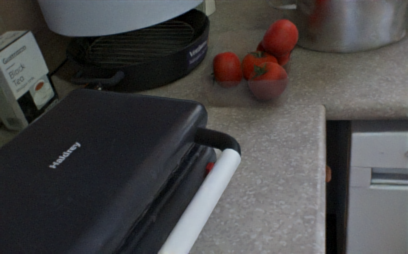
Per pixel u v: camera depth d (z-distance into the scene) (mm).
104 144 483
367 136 722
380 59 774
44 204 415
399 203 799
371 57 786
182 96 784
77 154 476
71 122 536
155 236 461
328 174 698
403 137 707
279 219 504
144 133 488
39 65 785
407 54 773
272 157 599
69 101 584
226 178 447
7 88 723
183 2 737
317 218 496
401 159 733
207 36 856
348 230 875
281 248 469
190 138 498
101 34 720
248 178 572
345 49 803
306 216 501
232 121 690
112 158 458
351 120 759
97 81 753
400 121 733
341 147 1121
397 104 657
